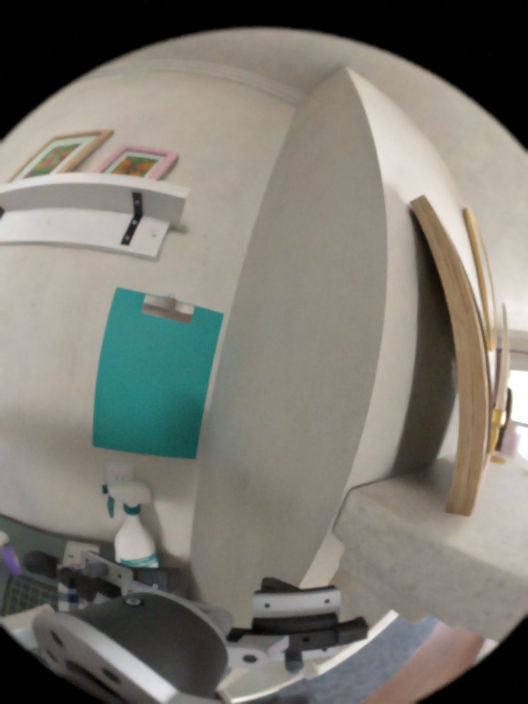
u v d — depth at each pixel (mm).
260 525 194
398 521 84
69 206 213
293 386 191
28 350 253
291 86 271
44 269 241
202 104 259
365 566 107
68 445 313
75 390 315
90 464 338
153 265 350
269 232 320
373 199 121
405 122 181
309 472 152
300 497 154
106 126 168
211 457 378
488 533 51
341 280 153
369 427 120
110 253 305
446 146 269
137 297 343
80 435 326
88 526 334
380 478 140
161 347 378
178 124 265
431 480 139
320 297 175
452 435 247
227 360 385
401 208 122
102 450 350
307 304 191
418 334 140
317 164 205
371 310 124
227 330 423
